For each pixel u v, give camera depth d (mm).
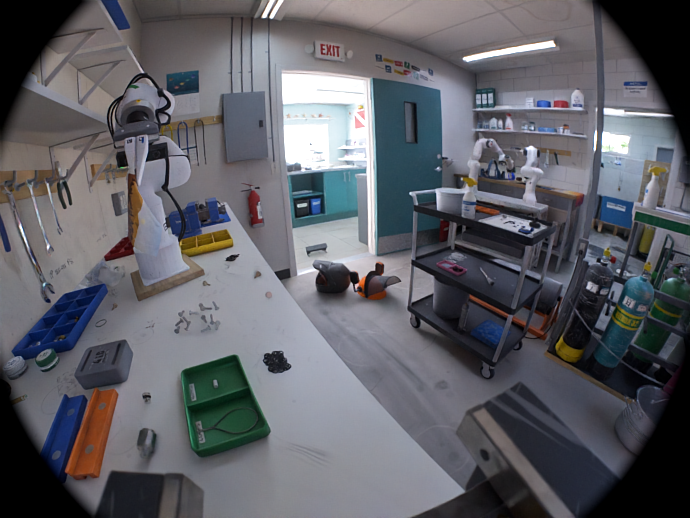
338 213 4635
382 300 2146
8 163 267
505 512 78
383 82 2339
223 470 171
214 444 183
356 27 1962
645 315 799
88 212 671
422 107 2591
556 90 2093
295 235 3967
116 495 58
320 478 173
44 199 404
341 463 187
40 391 192
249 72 1788
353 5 1537
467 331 1445
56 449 127
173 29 1318
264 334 378
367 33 2101
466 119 3207
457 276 1401
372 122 2523
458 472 761
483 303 1868
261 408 249
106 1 303
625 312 808
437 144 2825
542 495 56
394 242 3059
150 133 374
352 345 1646
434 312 1674
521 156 2889
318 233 4001
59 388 209
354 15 1714
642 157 2792
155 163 480
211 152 1891
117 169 906
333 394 270
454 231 1746
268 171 2194
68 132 384
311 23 1835
